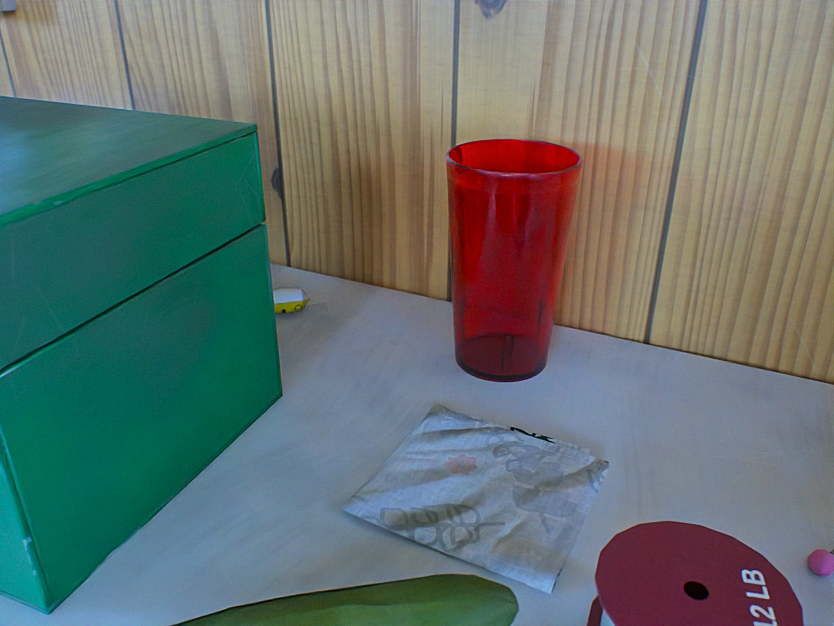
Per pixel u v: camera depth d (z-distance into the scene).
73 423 0.330
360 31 0.572
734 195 0.501
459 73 0.551
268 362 0.475
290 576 0.360
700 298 0.541
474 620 0.296
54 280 0.306
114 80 0.705
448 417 0.472
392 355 0.551
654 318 0.563
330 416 0.480
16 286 0.289
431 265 0.633
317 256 0.685
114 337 0.343
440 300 0.635
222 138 0.390
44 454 0.318
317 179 0.648
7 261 0.283
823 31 0.440
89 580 0.357
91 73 0.715
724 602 0.305
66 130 0.400
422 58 0.559
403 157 0.601
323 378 0.522
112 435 0.354
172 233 0.367
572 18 0.500
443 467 0.428
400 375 0.526
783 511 0.403
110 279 0.334
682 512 0.402
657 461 0.441
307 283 0.665
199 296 0.397
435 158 0.589
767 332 0.529
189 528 0.389
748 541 0.383
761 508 0.405
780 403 0.497
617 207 0.540
